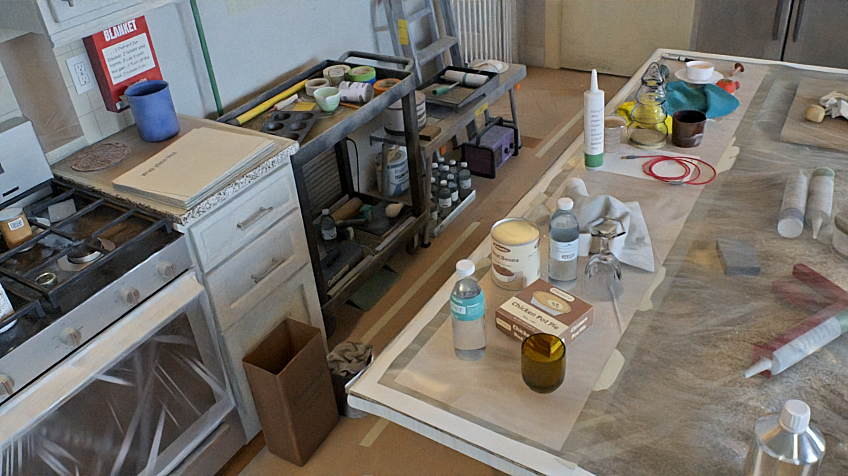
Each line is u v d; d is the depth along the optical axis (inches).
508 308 54.58
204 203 76.27
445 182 131.13
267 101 107.89
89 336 67.65
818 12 128.37
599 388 49.45
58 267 71.07
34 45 81.89
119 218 74.81
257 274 86.72
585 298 57.65
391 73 113.00
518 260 57.45
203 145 85.09
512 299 55.44
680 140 76.87
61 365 65.40
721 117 82.47
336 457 90.90
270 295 89.85
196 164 81.00
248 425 93.37
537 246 57.87
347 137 134.88
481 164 146.88
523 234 58.01
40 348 63.54
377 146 146.92
